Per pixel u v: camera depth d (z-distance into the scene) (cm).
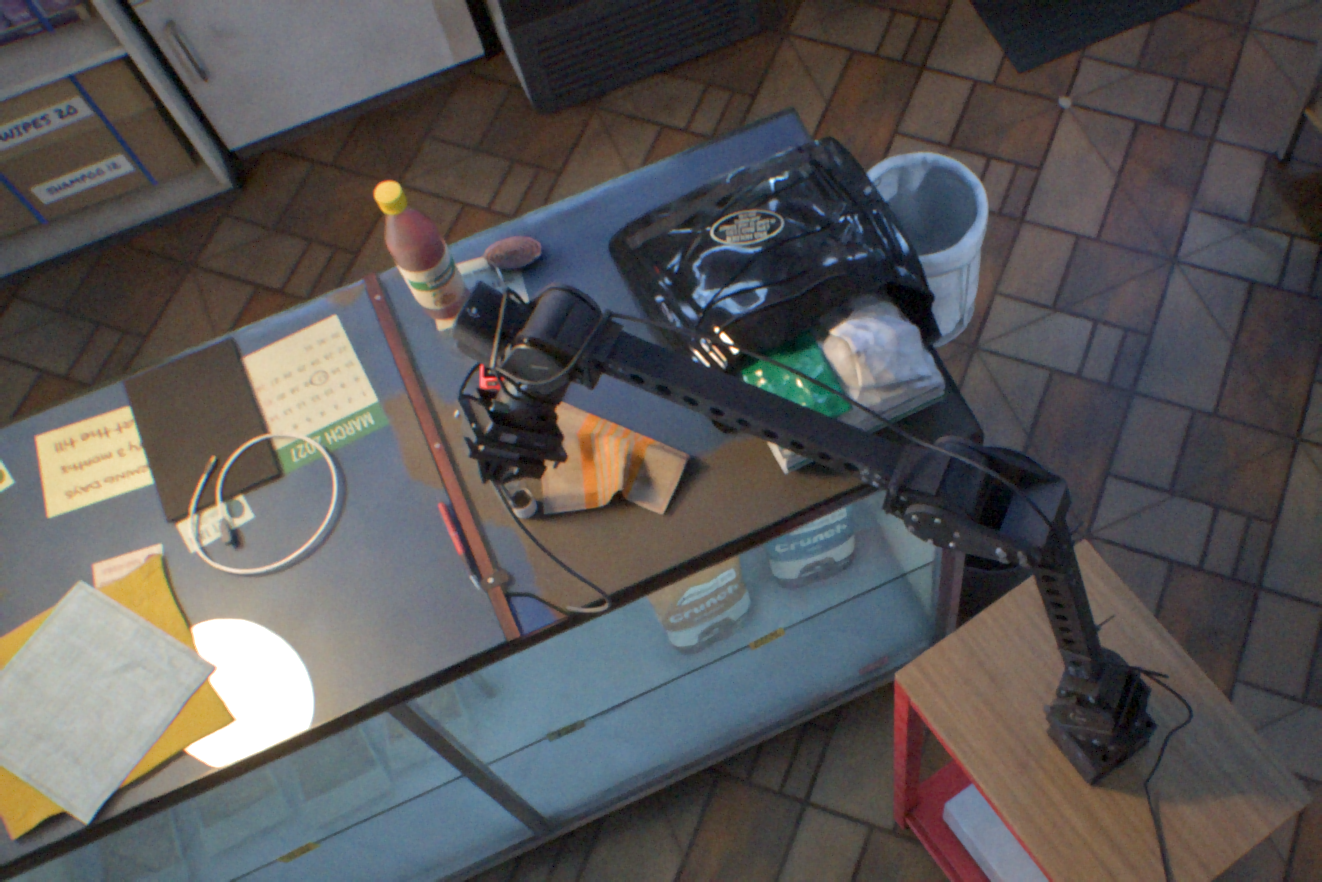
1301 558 254.5
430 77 304.4
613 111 302.0
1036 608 164.3
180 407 167.9
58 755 151.1
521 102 304.0
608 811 229.7
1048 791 155.6
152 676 154.2
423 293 165.7
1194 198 286.9
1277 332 273.5
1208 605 251.6
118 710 152.8
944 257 184.2
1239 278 278.8
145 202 284.9
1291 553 255.0
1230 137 292.7
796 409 114.6
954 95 300.0
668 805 241.1
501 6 266.5
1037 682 160.7
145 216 284.1
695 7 288.5
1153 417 267.2
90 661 155.3
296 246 291.2
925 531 114.9
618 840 239.0
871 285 158.7
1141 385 270.1
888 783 241.1
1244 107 295.6
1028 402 269.6
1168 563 255.2
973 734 158.5
